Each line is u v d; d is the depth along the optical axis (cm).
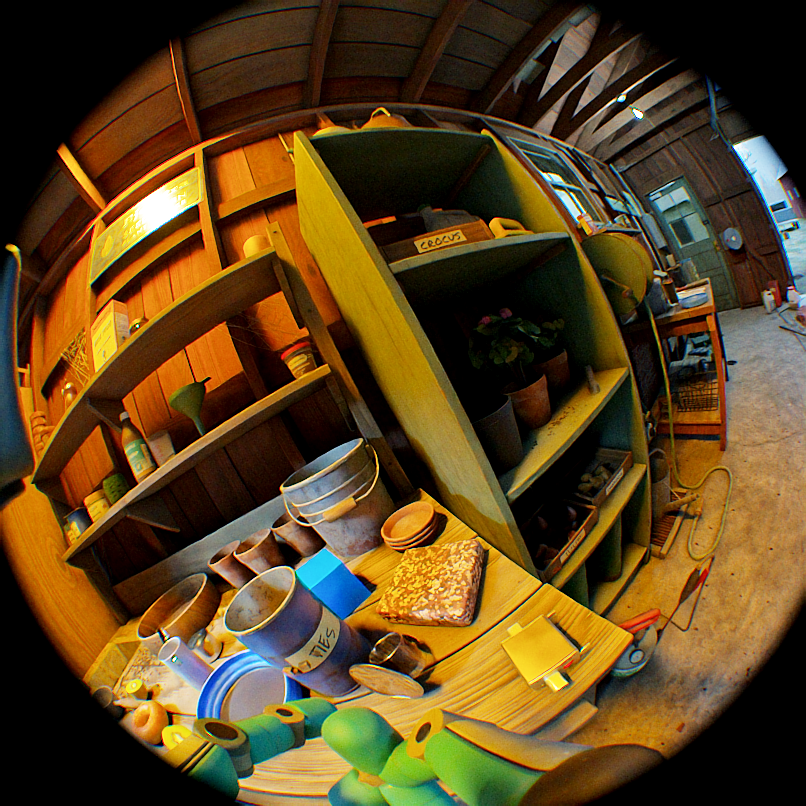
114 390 33.6
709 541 41.4
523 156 97.5
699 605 25.6
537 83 67.1
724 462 59.3
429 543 36.1
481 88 73.0
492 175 50.7
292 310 53.8
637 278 59.0
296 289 50.9
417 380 37.4
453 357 83.0
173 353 45.7
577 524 49.2
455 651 16.4
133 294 45.8
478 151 46.2
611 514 48.0
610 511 49.1
